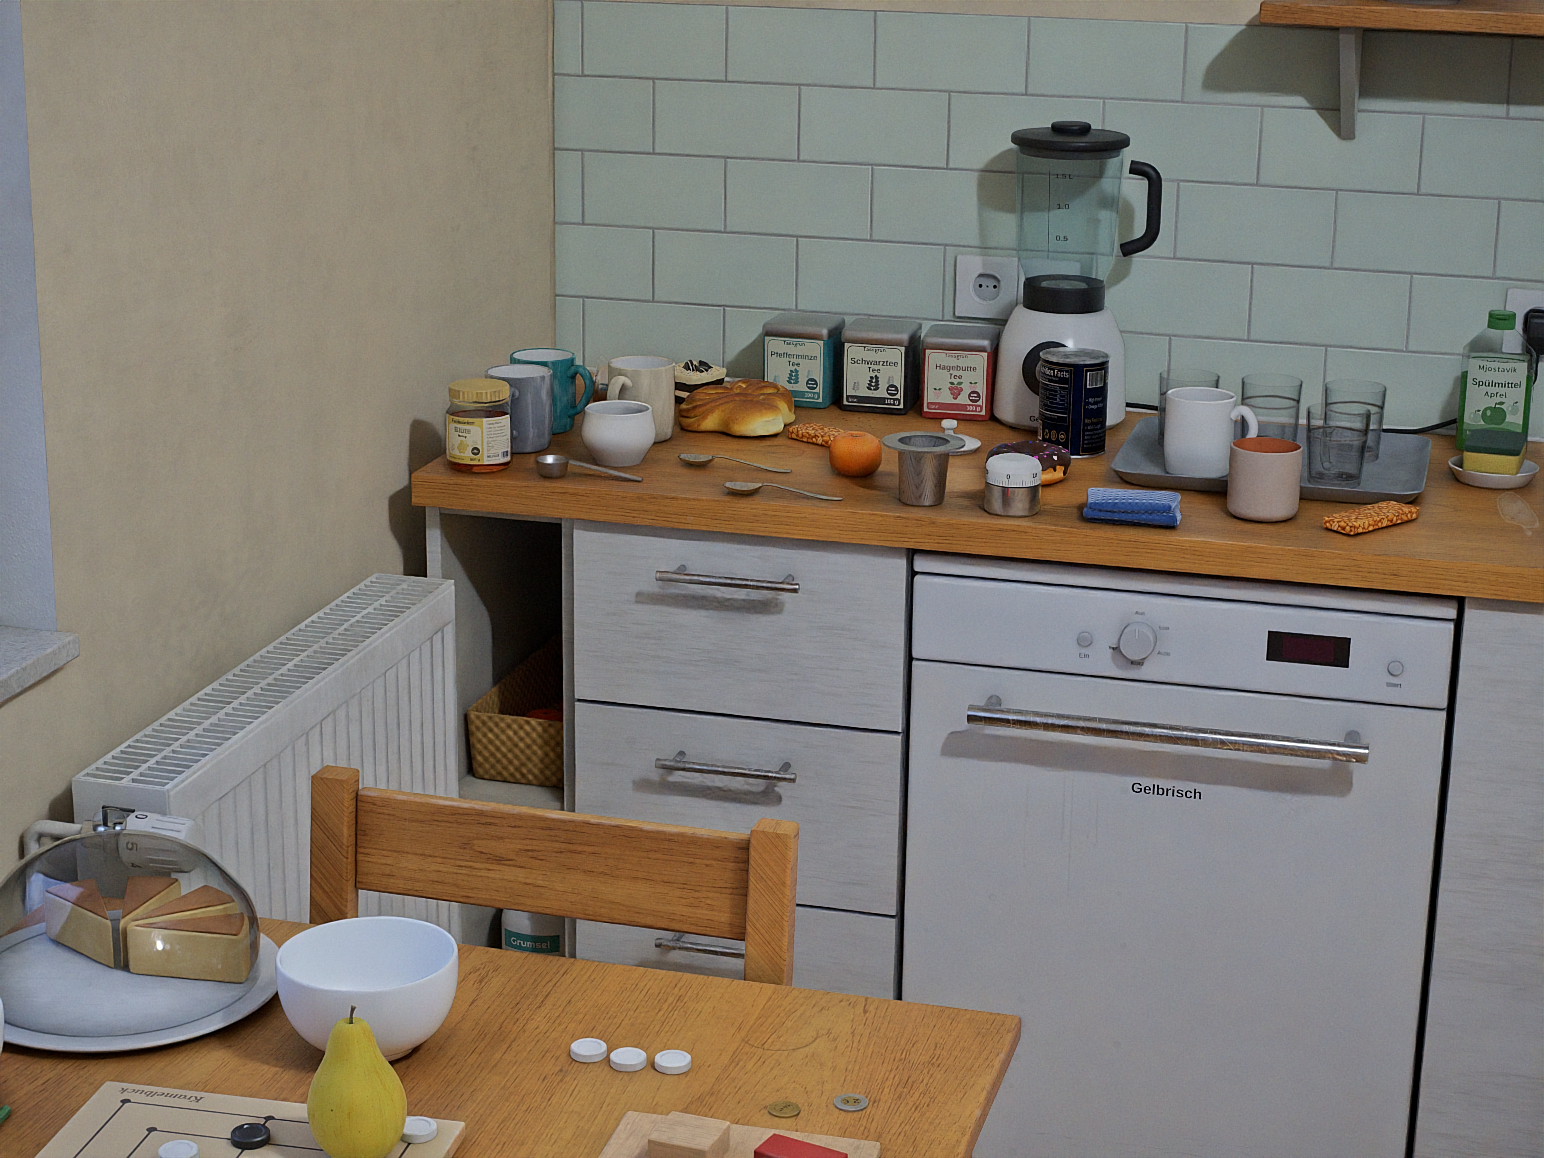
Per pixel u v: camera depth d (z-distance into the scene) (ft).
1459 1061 10.032
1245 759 9.937
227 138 9.059
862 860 10.457
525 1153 6.399
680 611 10.378
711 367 11.697
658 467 10.594
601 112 11.965
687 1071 6.819
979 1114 6.636
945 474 10.087
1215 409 10.367
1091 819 10.160
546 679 11.857
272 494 9.647
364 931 7.073
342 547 10.284
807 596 10.224
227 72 9.014
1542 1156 10.046
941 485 10.081
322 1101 6.191
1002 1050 6.957
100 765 8.308
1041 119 11.459
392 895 9.946
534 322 12.113
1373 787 9.837
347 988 7.057
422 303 10.835
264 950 7.385
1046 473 10.340
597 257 12.152
